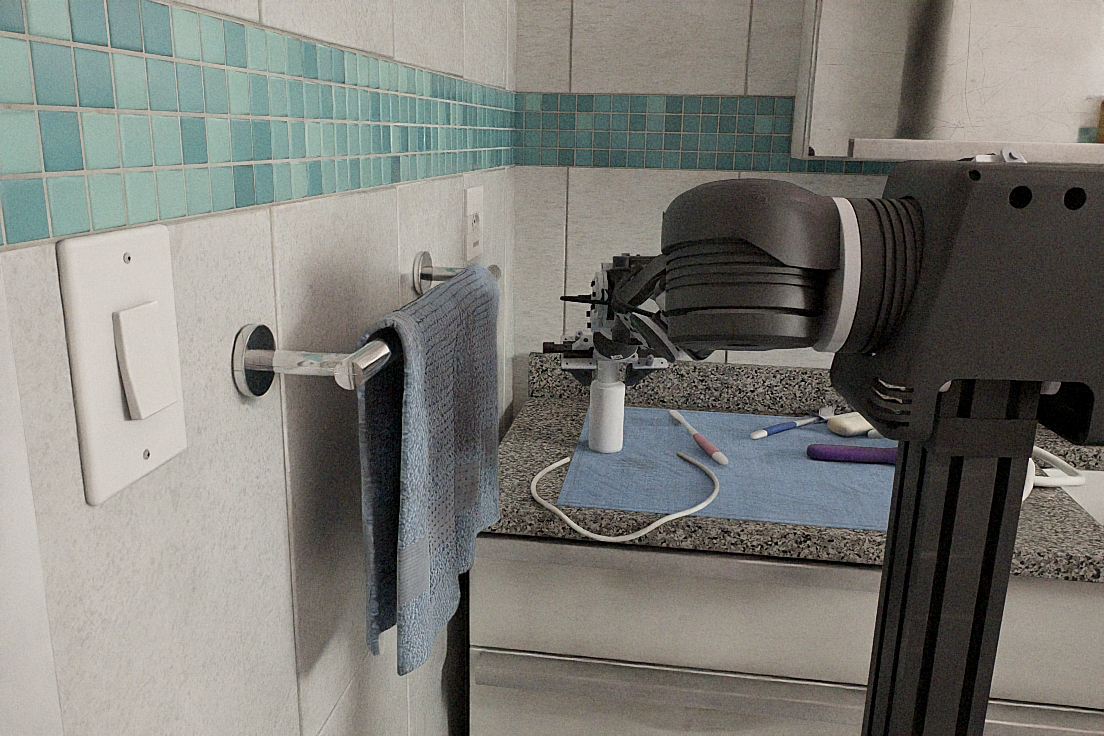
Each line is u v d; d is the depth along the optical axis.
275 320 0.575
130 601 0.434
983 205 0.501
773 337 0.528
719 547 0.975
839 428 1.259
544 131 1.340
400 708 0.909
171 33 0.443
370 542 0.602
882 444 1.239
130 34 0.409
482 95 1.116
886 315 0.534
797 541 0.960
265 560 0.580
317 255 0.633
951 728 0.621
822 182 1.299
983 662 0.607
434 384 0.636
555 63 1.312
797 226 0.527
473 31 1.046
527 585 1.049
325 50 0.628
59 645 0.384
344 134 0.672
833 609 1.000
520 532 1.006
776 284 0.528
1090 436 0.534
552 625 1.057
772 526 0.972
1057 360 0.522
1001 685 0.994
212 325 0.497
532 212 1.372
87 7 0.379
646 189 1.338
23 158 0.347
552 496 1.039
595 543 0.999
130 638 0.436
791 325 0.531
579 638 1.056
